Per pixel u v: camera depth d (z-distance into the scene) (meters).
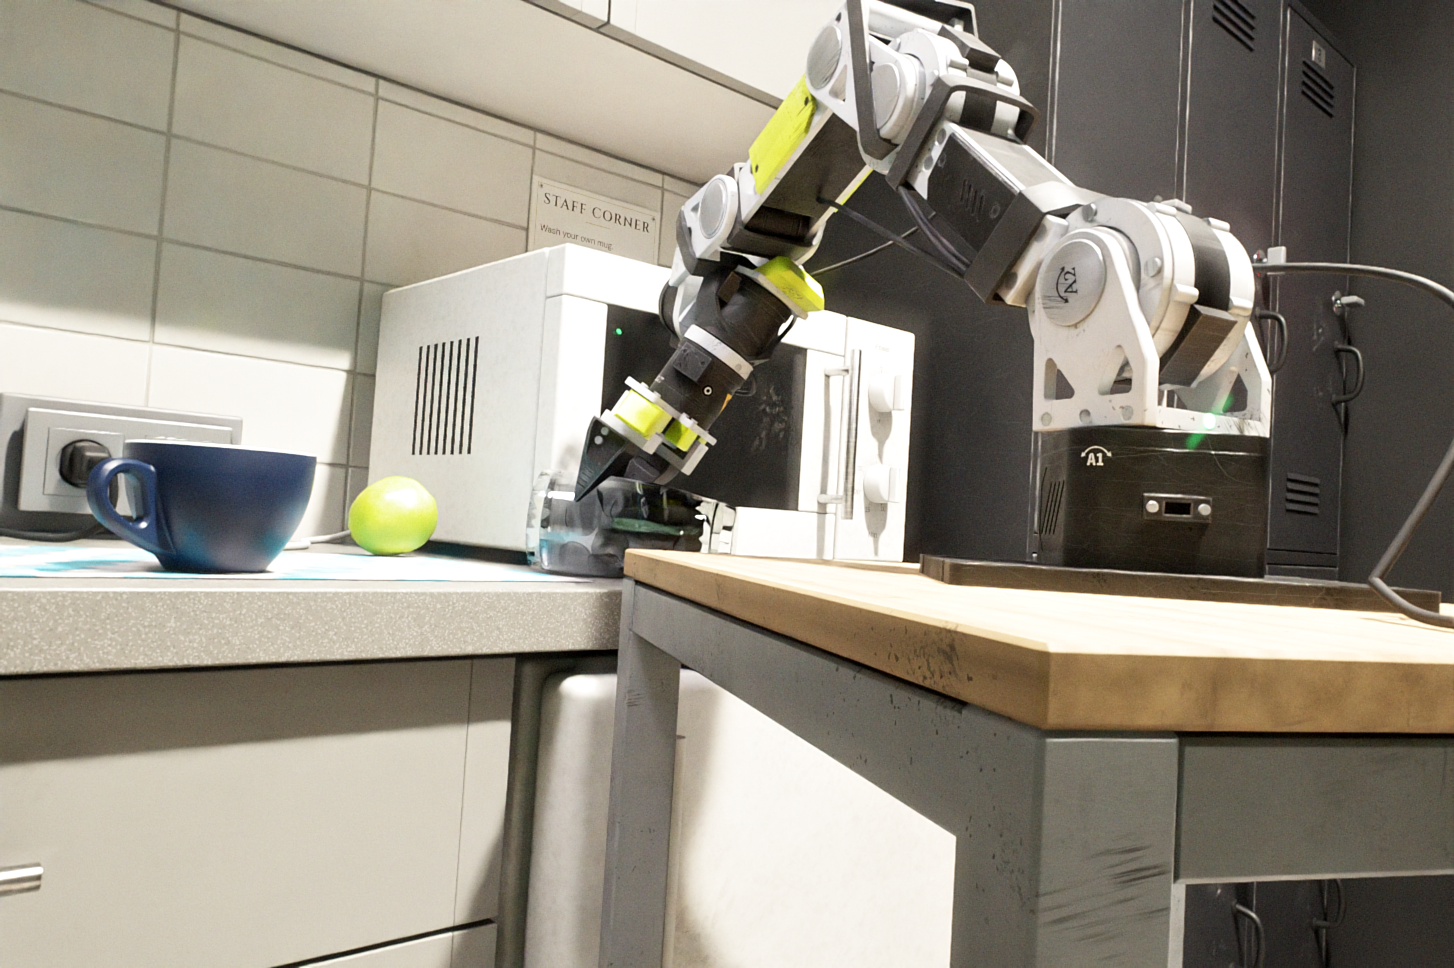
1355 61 1.854
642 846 0.596
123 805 0.510
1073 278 0.456
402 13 1.036
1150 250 0.437
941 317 1.285
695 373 0.770
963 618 0.244
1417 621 0.319
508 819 0.694
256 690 0.550
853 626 0.284
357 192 1.171
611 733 0.660
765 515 1.031
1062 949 0.195
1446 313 1.748
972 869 0.215
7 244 0.956
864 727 0.276
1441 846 0.221
